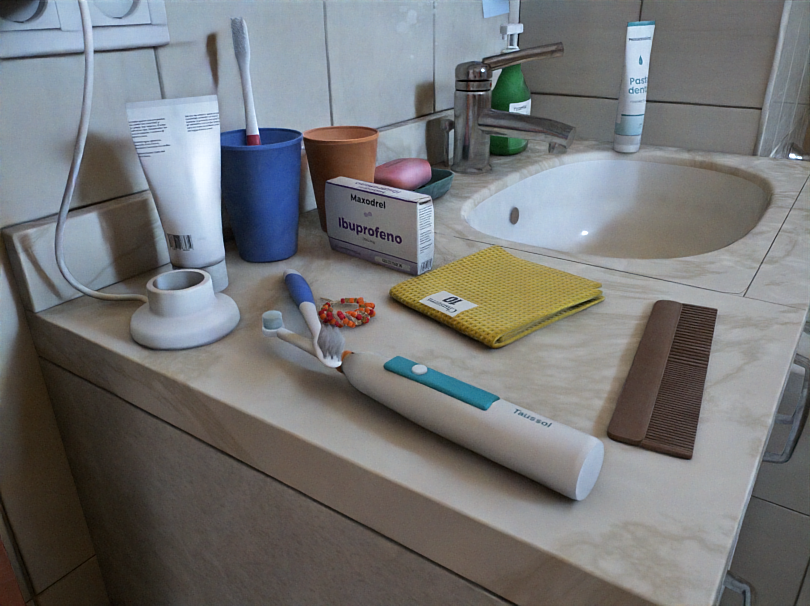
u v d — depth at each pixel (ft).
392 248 1.708
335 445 1.061
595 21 3.042
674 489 0.953
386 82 2.497
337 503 1.088
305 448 1.085
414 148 2.647
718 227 2.773
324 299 1.556
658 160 2.914
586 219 3.049
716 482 0.965
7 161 1.456
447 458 1.026
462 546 0.945
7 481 1.627
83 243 1.583
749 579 3.670
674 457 1.018
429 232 1.665
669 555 0.842
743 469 0.990
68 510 1.789
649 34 2.819
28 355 1.597
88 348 1.426
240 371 1.276
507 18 3.146
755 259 1.756
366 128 2.000
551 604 0.882
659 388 1.177
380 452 1.042
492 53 3.105
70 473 1.768
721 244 2.747
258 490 1.223
